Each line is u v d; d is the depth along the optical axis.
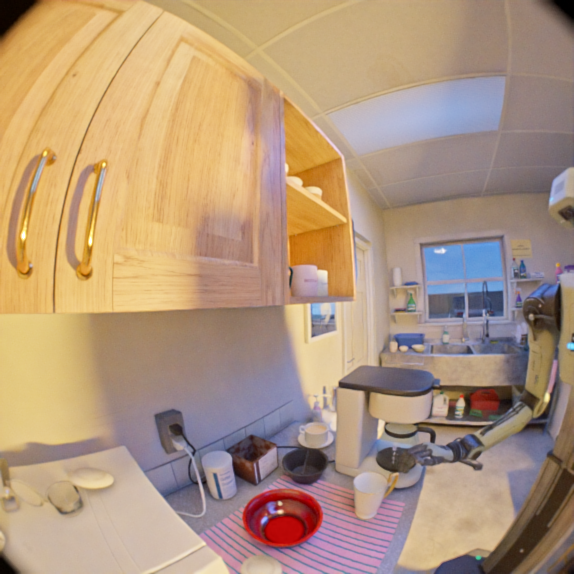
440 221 2.405
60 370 0.320
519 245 1.827
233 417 0.729
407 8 0.363
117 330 0.452
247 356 0.809
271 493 0.460
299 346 1.087
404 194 2.312
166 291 0.273
